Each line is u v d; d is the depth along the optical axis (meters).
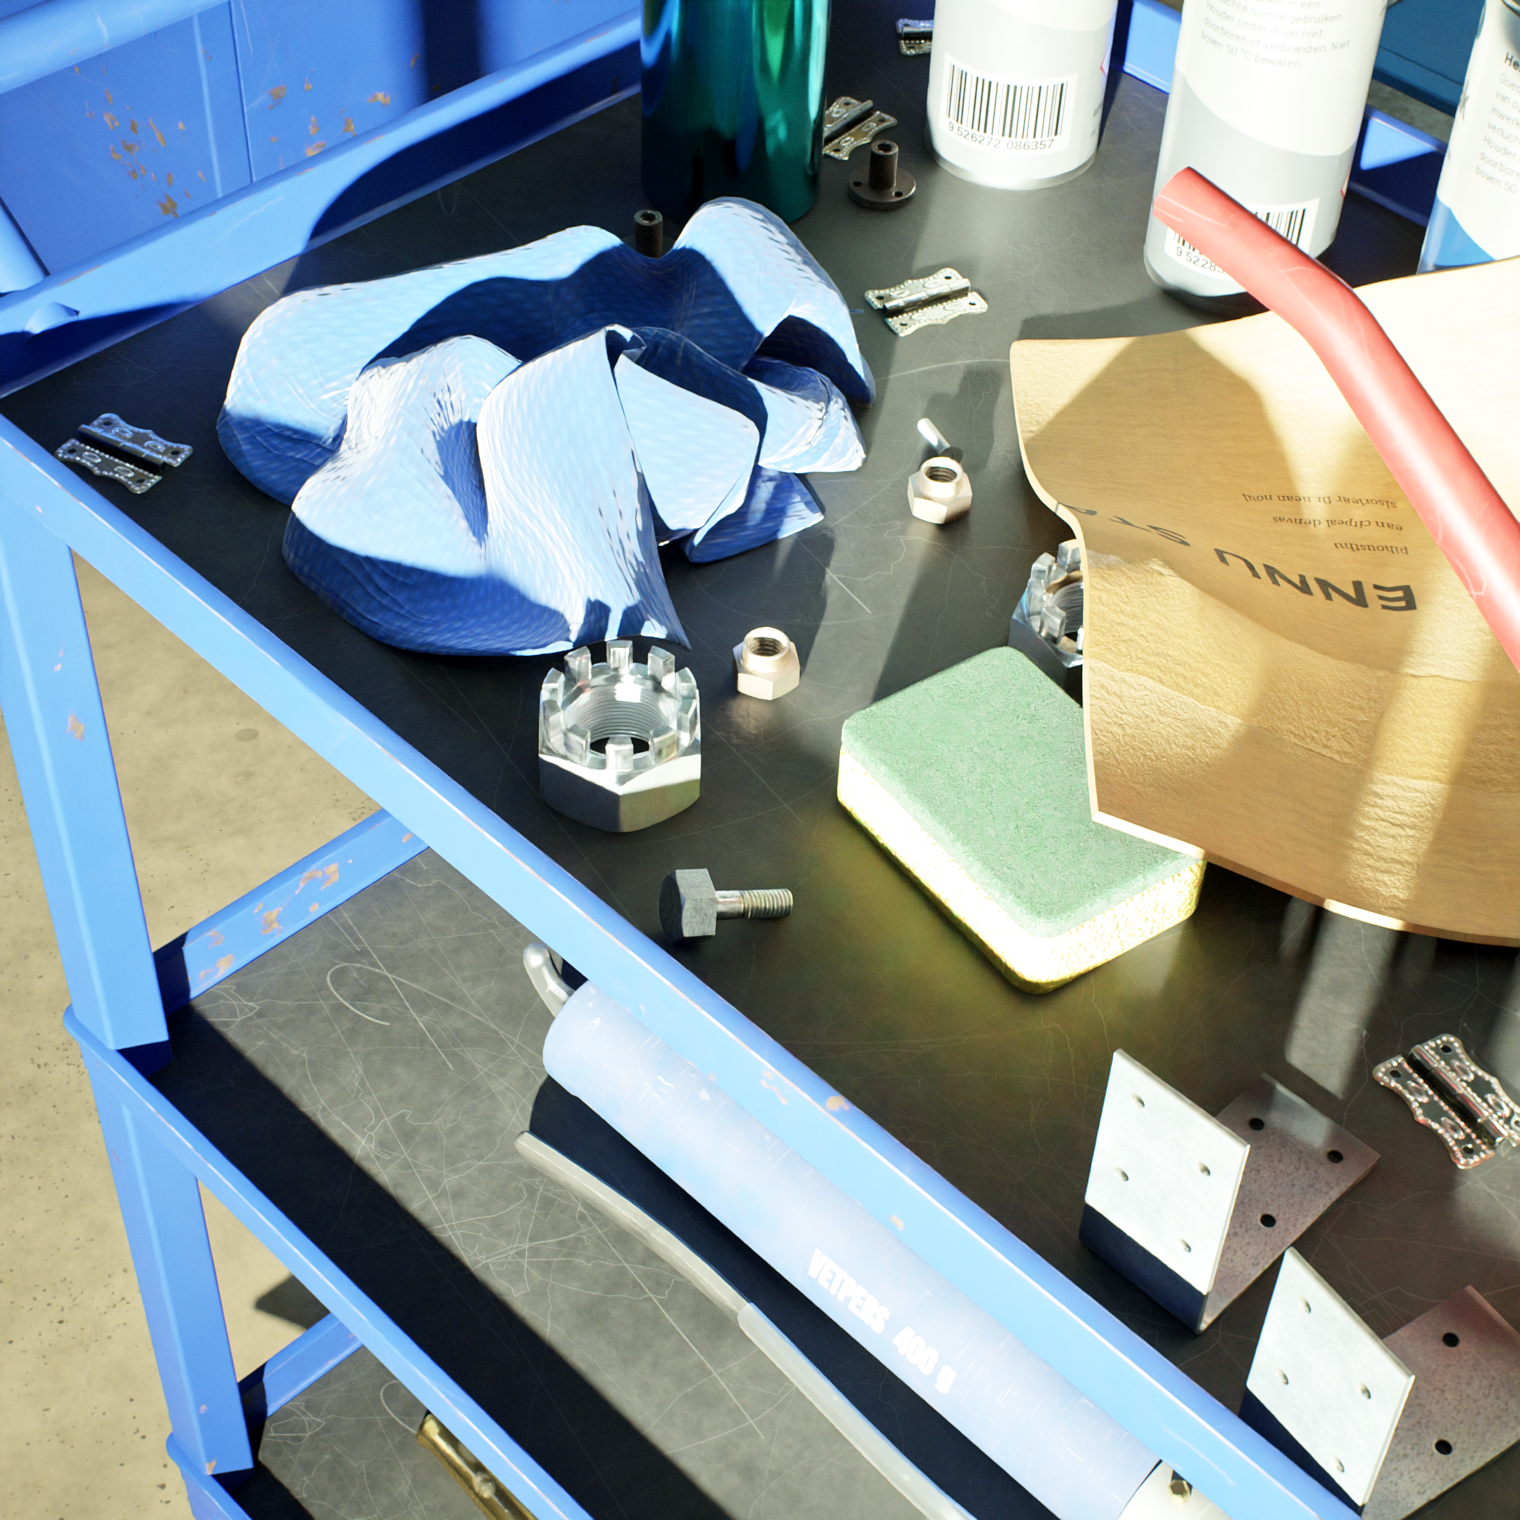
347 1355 1.420
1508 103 0.814
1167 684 0.762
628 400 0.806
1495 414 0.873
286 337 0.870
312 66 1.831
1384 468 0.883
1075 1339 0.631
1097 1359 0.628
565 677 0.772
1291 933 0.743
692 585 0.839
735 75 0.927
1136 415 0.902
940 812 0.729
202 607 0.784
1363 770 0.775
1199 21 0.888
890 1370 1.031
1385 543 0.858
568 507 0.800
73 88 1.911
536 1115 1.112
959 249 0.974
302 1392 1.402
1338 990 0.729
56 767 0.978
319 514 0.826
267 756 2.014
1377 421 0.624
